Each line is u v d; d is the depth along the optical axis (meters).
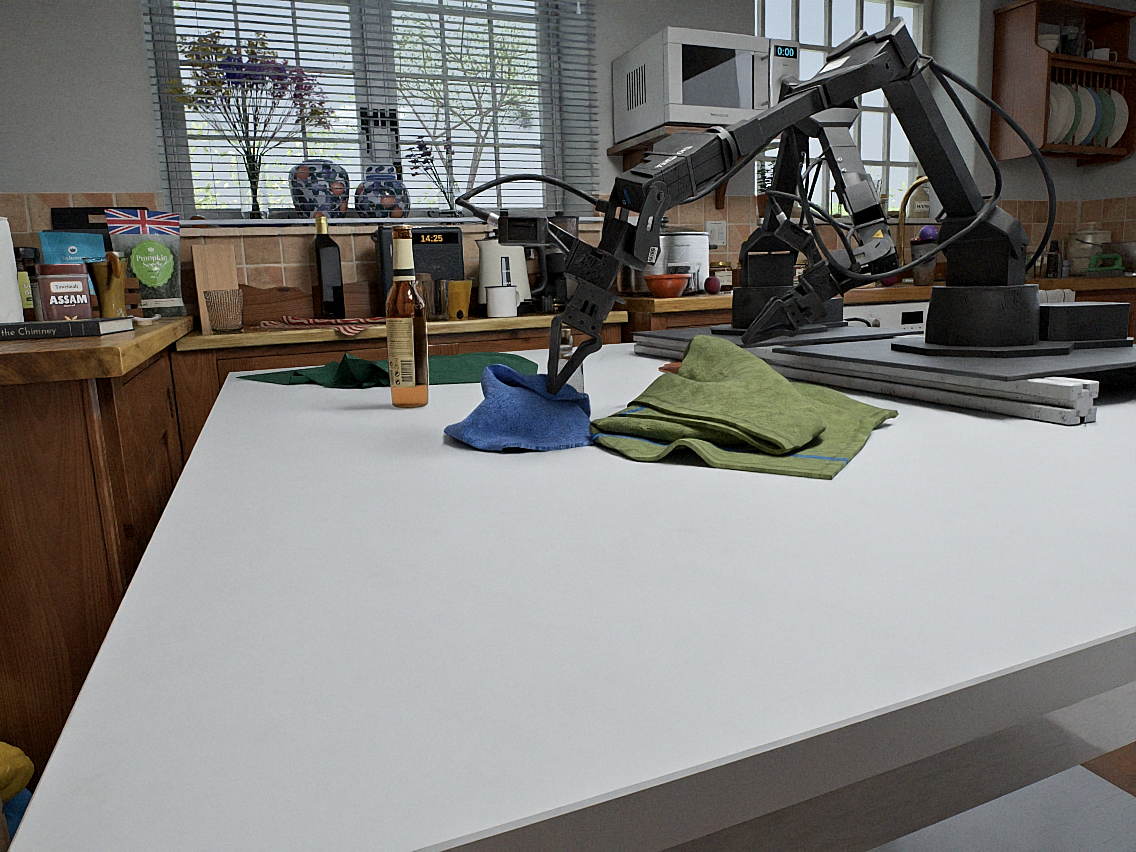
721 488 0.553
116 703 0.289
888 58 0.779
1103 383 0.953
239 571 0.424
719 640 0.324
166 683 0.303
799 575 0.389
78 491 0.880
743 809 0.250
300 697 0.290
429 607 0.368
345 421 0.889
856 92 0.774
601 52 2.409
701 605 0.359
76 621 0.900
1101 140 3.059
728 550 0.429
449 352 1.908
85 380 0.865
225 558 0.445
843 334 1.274
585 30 2.389
